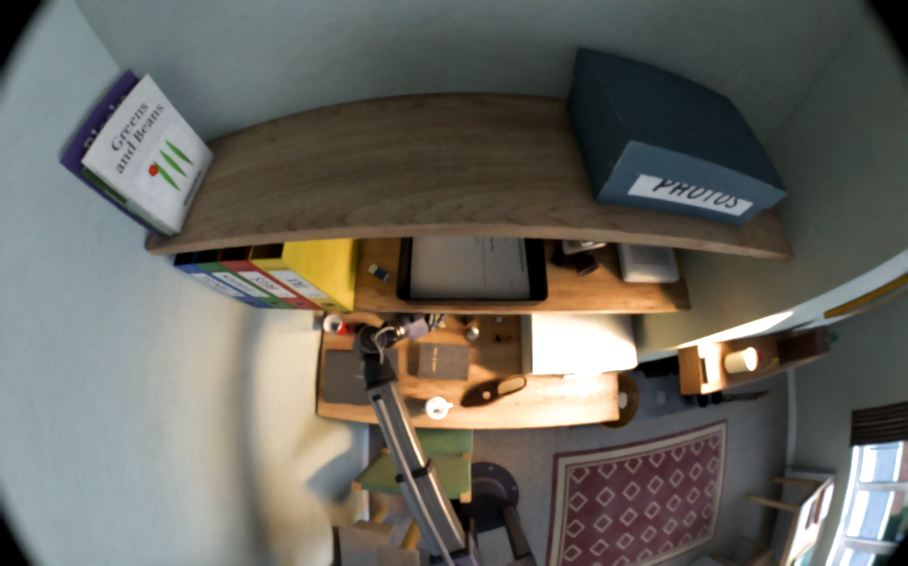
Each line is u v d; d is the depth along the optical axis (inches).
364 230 13.10
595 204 12.90
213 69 10.88
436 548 18.15
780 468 51.21
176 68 9.34
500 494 57.57
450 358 43.99
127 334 12.10
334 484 46.29
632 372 69.86
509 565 23.66
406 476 19.16
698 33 8.25
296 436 36.57
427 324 28.84
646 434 64.54
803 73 5.66
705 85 11.47
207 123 15.04
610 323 39.09
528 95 15.82
